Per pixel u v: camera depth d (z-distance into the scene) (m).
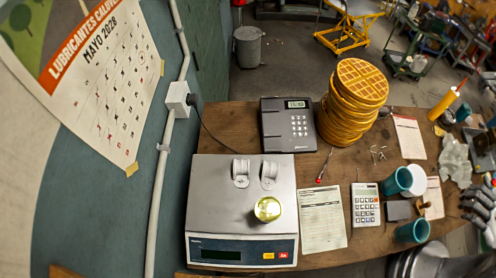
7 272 0.069
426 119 0.741
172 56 0.568
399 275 0.983
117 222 0.299
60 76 0.182
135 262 0.330
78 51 0.207
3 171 0.101
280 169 0.575
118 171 0.321
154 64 0.453
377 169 0.648
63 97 0.192
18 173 0.121
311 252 0.534
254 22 2.748
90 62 0.237
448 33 2.271
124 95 0.338
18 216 0.111
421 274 0.865
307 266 0.513
